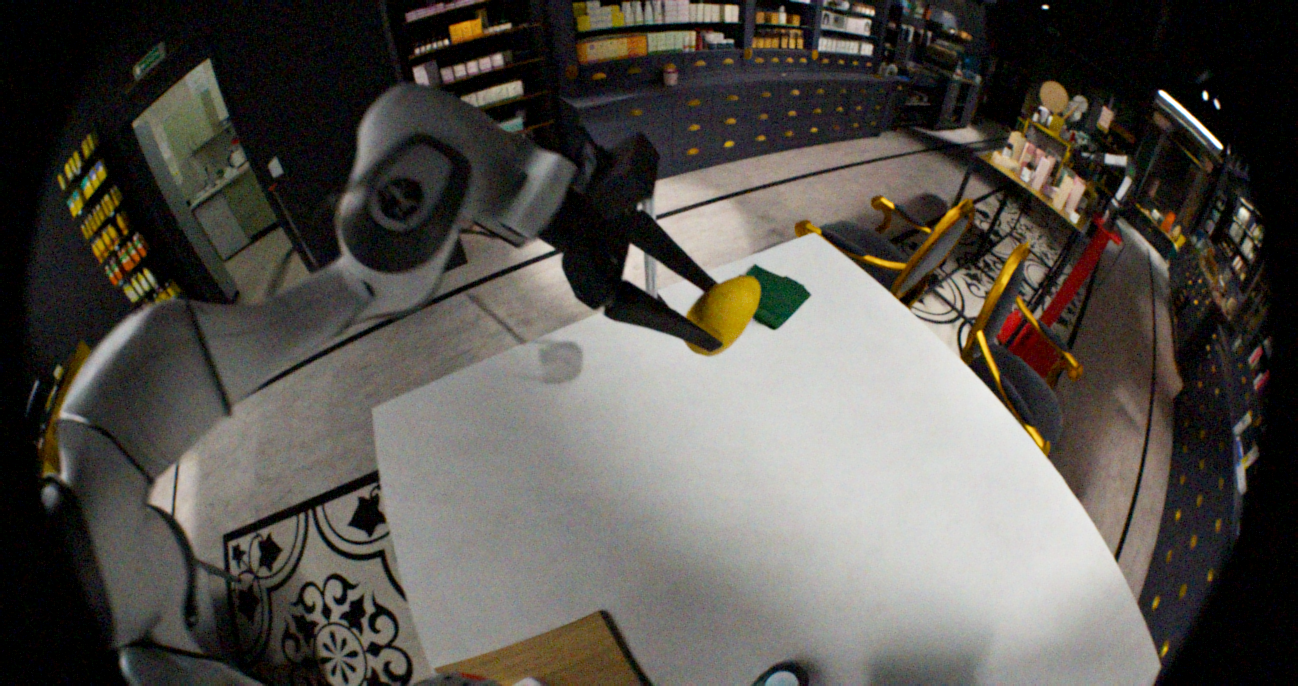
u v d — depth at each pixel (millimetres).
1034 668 315
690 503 651
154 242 1342
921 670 399
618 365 849
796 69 3099
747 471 684
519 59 2244
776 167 3289
